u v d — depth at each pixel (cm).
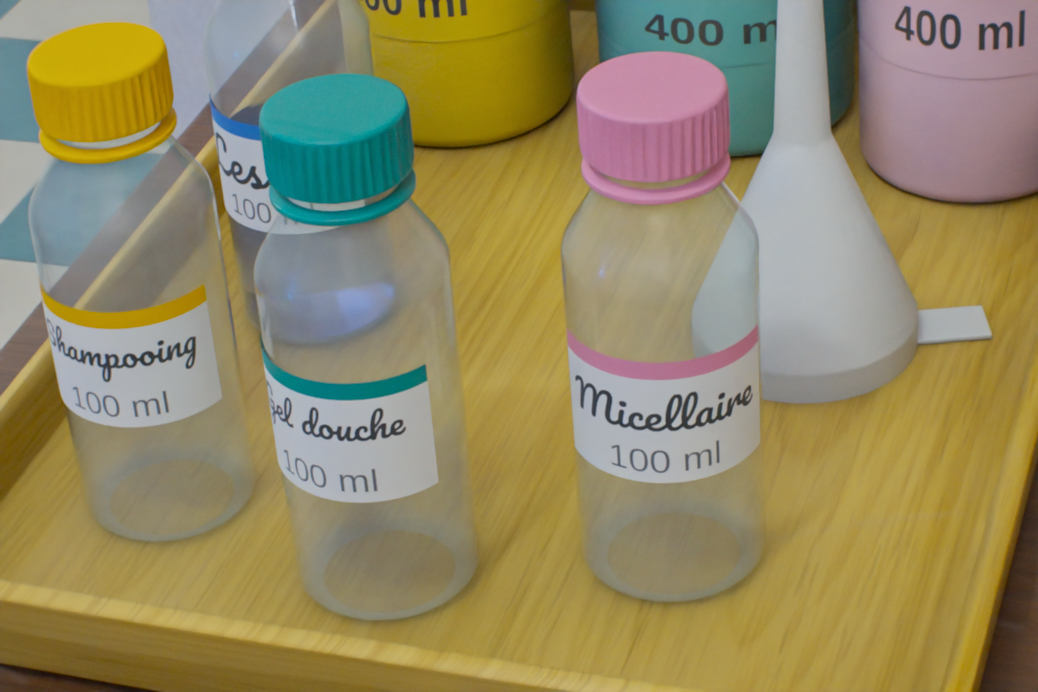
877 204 69.6
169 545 59.1
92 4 269.4
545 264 68.2
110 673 55.3
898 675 53.6
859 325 61.6
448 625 56.0
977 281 66.1
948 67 66.8
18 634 55.4
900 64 67.6
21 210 233.6
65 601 54.5
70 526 60.0
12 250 227.7
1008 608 55.9
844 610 55.5
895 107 68.5
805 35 59.2
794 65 59.6
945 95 67.3
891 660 54.0
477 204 71.1
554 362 64.3
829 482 59.4
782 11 59.2
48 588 54.8
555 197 71.1
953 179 68.6
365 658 52.4
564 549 58.0
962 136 67.8
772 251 61.4
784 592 56.2
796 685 53.6
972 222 68.5
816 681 53.6
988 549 53.7
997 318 64.6
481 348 65.1
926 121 68.0
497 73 72.3
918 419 61.2
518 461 60.9
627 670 54.4
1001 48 66.3
